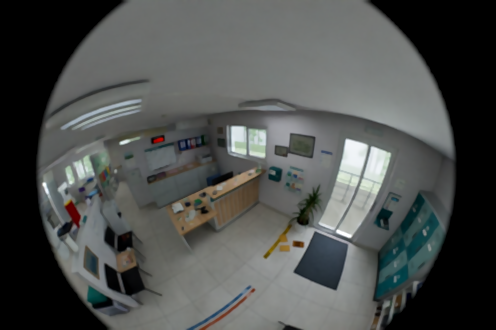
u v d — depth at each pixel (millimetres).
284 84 626
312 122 1791
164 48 164
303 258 1696
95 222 770
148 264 1328
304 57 263
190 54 245
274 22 119
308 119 1821
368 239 1372
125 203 2821
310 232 2259
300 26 115
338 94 567
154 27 67
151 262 1395
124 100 300
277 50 252
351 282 899
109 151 3663
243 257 1846
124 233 1373
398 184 868
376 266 869
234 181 2334
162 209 2908
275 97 1074
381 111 482
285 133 2226
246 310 911
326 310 632
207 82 578
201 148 4048
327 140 1712
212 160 4104
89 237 454
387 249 836
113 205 1360
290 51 245
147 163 2724
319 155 1896
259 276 1479
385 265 626
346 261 1347
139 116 1143
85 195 2191
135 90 291
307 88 627
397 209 880
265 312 863
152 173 2924
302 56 260
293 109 1538
